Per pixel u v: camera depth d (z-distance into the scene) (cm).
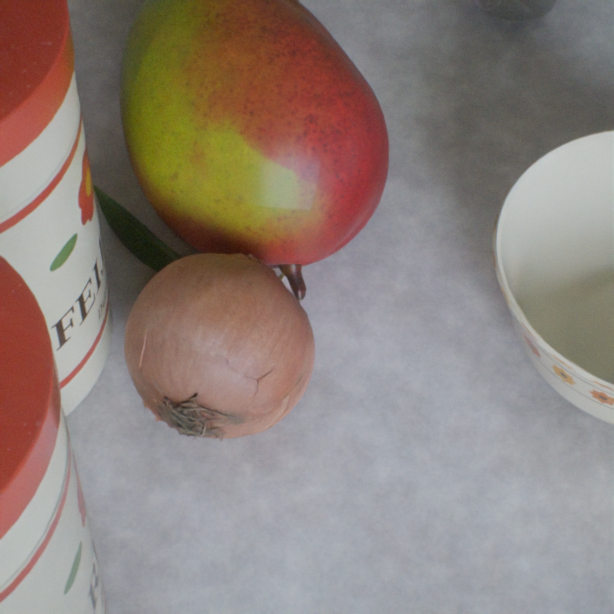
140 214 65.2
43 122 46.6
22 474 37.3
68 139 49.3
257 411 53.9
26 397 38.3
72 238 52.1
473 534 55.5
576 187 60.2
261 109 55.7
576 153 59.3
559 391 55.7
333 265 63.5
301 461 57.4
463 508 56.2
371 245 64.2
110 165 67.0
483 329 61.5
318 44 57.6
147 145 57.6
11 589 39.9
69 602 44.5
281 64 56.3
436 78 70.8
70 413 58.7
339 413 58.8
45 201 49.0
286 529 55.6
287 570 54.5
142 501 56.2
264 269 56.1
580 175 60.0
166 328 53.0
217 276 53.5
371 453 57.7
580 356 59.5
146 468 57.1
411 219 65.2
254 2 58.1
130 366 54.9
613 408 53.4
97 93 69.9
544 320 59.7
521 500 56.5
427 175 66.9
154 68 57.3
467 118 69.2
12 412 38.0
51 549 41.4
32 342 39.4
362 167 57.3
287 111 55.7
